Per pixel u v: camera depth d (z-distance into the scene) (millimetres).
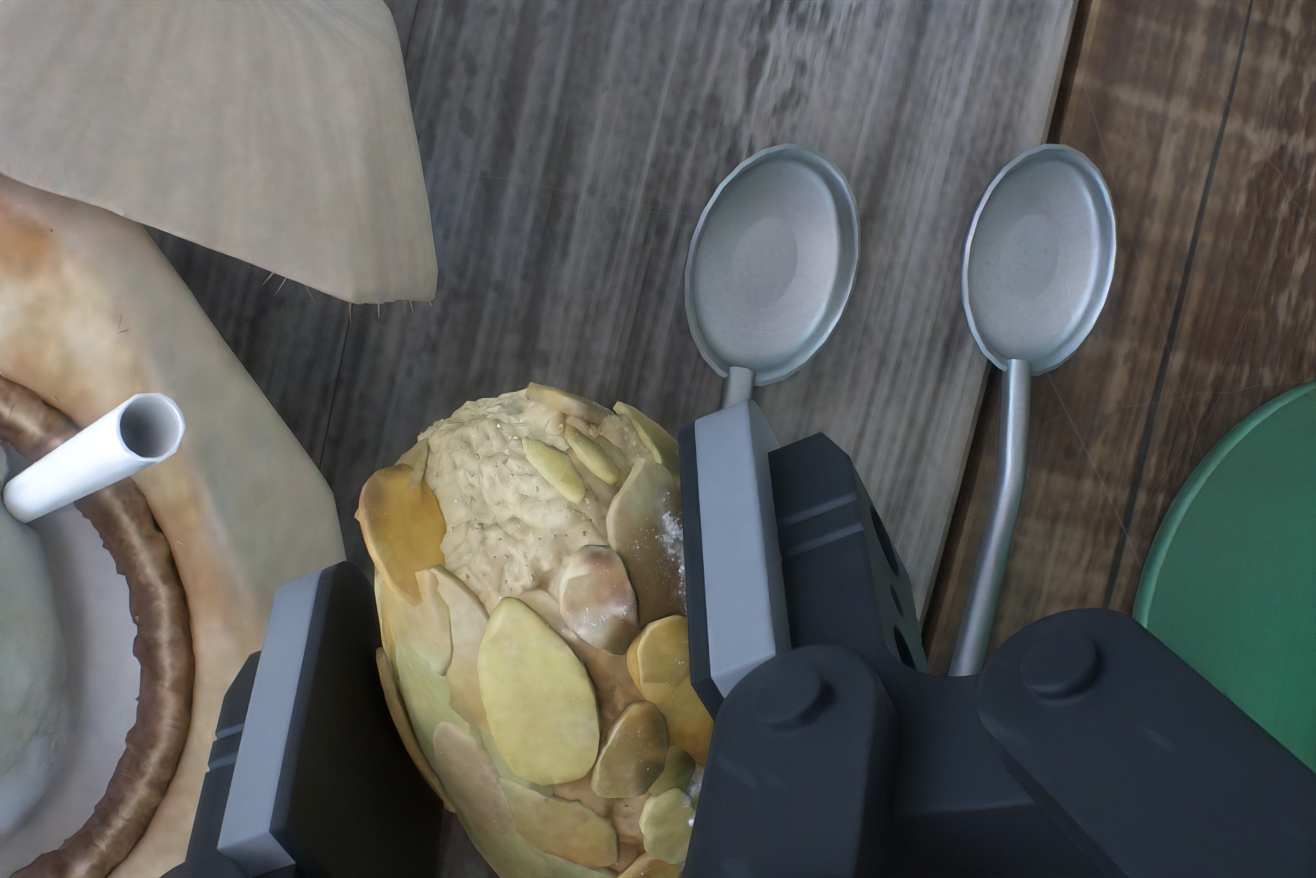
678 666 149
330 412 283
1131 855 99
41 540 194
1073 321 305
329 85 205
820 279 294
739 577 138
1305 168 316
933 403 305
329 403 282
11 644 186
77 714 202
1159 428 316
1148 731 106
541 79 283
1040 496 312
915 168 299
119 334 189
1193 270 313
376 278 209
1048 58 301
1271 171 314
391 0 276
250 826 140
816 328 294
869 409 303
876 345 302
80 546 202
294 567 203
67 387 189
